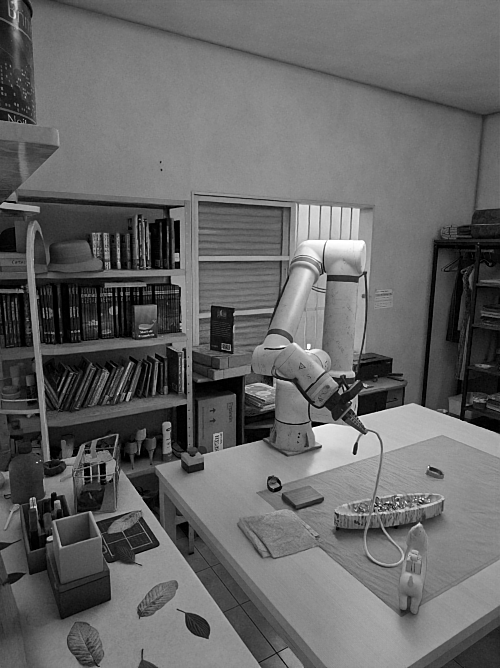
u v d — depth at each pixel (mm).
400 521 1410
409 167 3572
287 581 1195
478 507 1547
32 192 1947
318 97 3030
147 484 2825
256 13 2257
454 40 2524
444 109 3674
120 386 2381
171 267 2412
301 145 3020
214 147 2706
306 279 1786
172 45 2487
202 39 2549
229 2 2159
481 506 1553
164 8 2220
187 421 2510
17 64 561
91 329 2285
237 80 2714
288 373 1392
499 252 3901
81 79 2283
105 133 2380
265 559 1278
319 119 3062
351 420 1345
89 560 932
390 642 1014
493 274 3755
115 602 963
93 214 2412
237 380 2725
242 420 2716
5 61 545
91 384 2341
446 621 1073
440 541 1365
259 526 1407
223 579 2466
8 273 1948
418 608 1111
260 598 1171
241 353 2621
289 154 2983
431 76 3055
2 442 2039
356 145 3262
